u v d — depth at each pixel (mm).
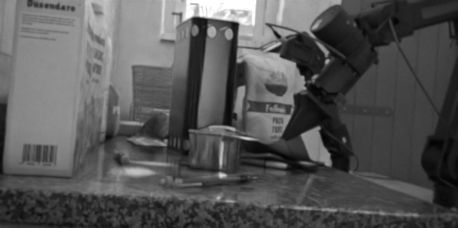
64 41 495
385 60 2273
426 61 2292
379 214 441
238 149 674
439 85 2297
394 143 2273
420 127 2285
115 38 2062
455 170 834
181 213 424
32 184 440
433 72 2294
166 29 2307
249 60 942
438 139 864
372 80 2266
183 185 484
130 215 420
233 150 664
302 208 435
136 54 2163
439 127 878
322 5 2246
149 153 840
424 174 2285
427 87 2291
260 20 2372
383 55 2272
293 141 769
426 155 873
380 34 758
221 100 832
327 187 571
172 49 2179
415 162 2281
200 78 819
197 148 663
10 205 411
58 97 493
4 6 761
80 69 498
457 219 448
